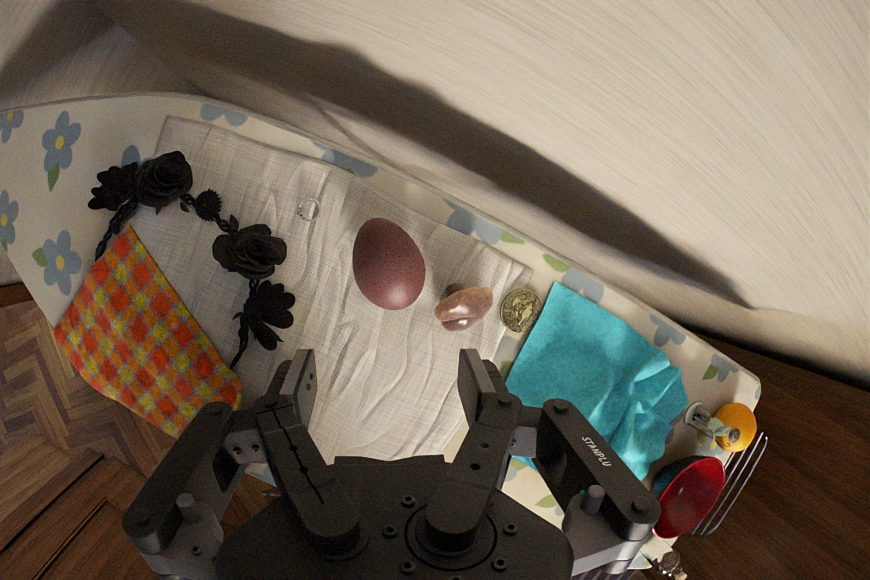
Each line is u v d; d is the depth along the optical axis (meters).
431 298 0.367
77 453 1.102
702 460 0.385
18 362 1.011
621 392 0.396
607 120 0.283
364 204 0.347
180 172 0.305
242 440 0.112
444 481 0.085
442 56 0.305
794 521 0.438
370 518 0.082
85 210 0.298
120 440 1.136
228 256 0.307
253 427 0.113
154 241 0.318
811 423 0.504
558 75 0.257
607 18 0.173
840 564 0.304
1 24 0.224
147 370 0.324
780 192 0.221
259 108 0.857
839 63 0.097
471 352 0.165
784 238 0.273
